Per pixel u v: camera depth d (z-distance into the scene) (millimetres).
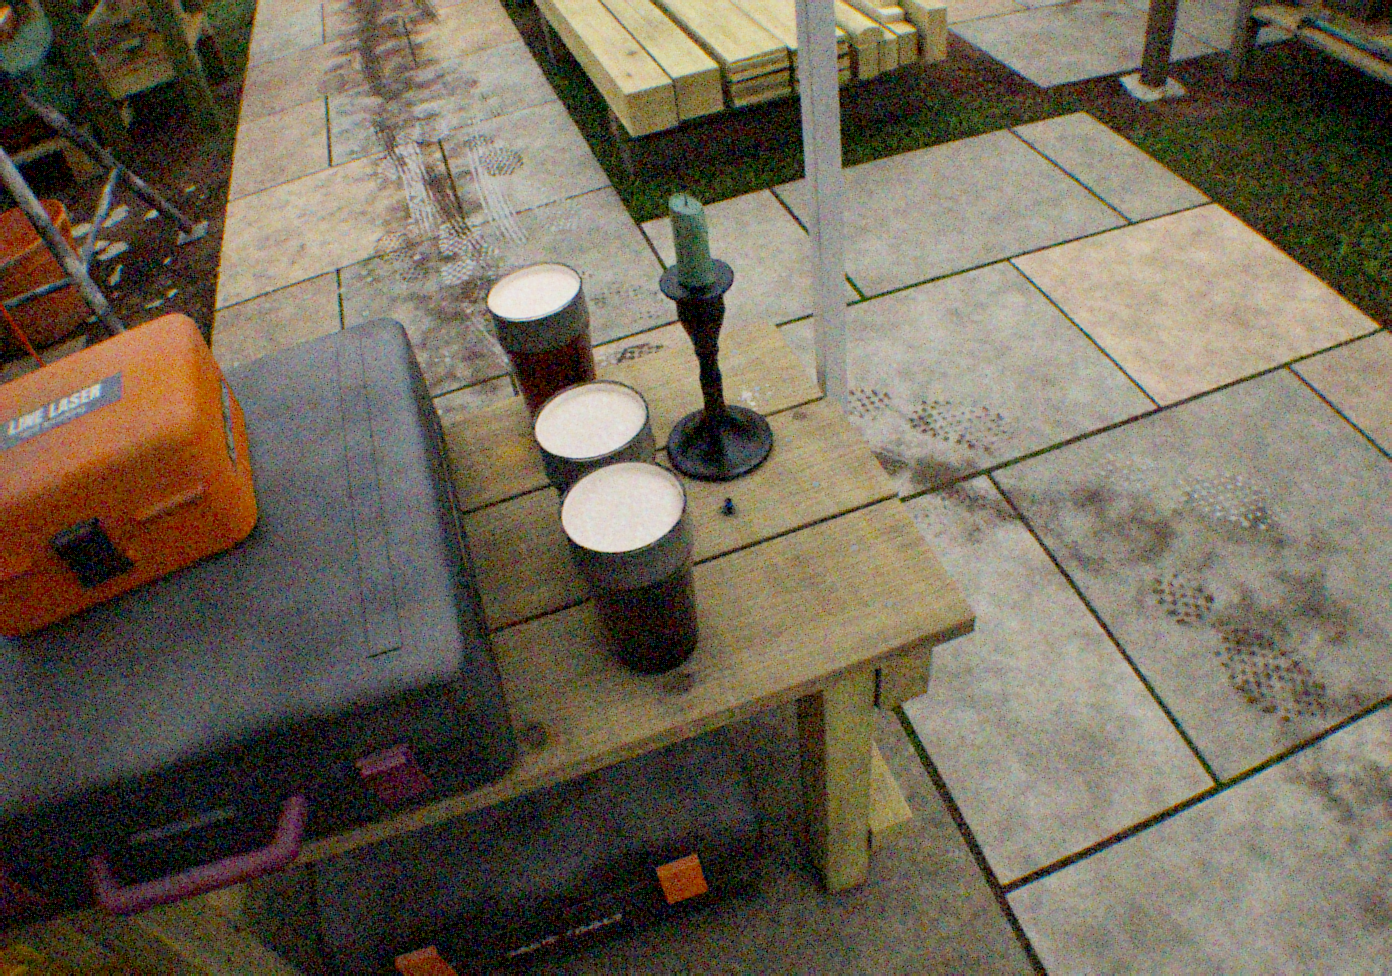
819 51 746
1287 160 1980
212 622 636
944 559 1353
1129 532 1342
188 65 2713
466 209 2220
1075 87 2306
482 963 966
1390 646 1149
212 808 604
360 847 944
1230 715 1126
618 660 746
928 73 2440
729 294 1849
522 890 900
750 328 1007
